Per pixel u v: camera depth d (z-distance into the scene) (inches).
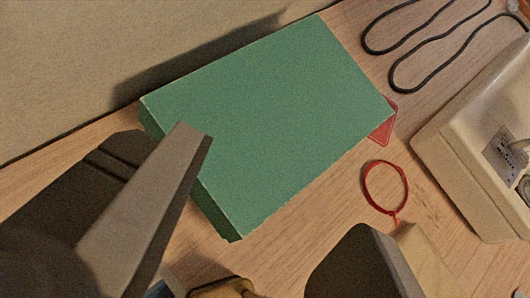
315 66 13.44
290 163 11.66
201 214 12.79
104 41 9.37
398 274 2.08
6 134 10.06
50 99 10.03
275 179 11.27
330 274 2.63
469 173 15.26
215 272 12.29
